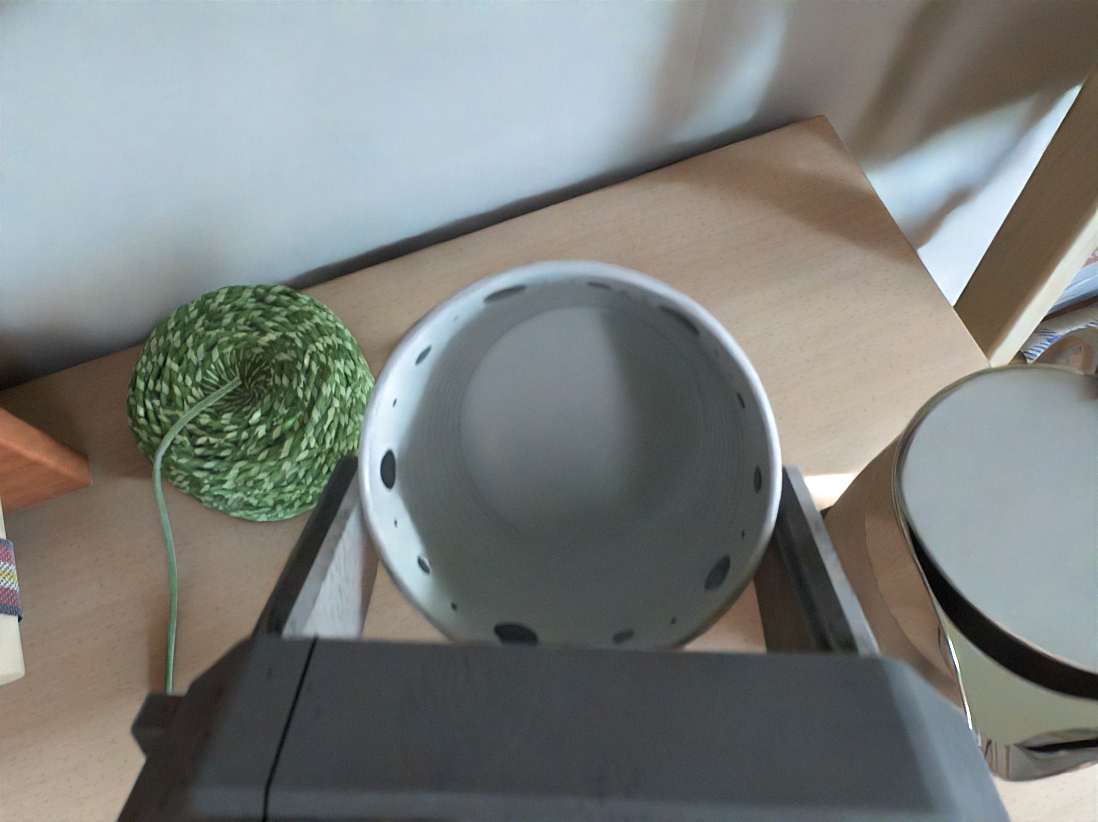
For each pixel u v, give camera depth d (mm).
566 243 478
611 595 186
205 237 422
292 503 387
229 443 356
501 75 399
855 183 492
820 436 431
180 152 366
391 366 151
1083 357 288
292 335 375
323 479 381
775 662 105
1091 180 386
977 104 616
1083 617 236
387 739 96
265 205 418
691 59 443
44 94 315
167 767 100
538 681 103
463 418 223
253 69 341
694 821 89
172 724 110
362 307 463
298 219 437
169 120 348
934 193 738
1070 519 246
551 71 410
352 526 150
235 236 430
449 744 96
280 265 467
